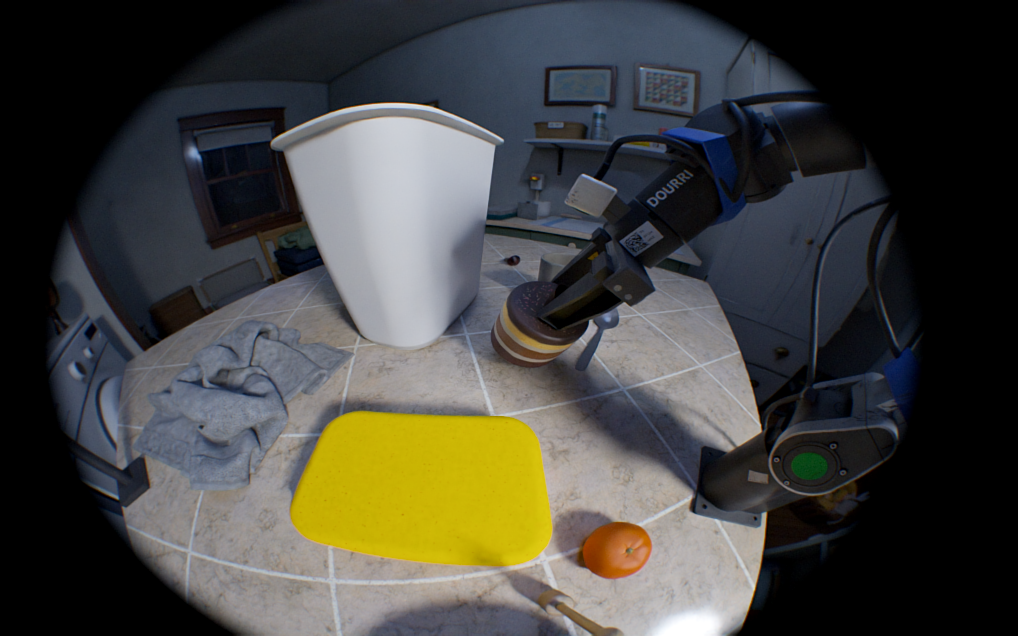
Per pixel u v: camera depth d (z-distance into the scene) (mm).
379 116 130
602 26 485
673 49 437
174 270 1206
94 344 225
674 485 170
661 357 333
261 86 921
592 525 150
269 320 410
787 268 603
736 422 219
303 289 529
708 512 135
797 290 608
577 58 711
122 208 599
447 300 339
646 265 168
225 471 135
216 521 110
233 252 1638
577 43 632
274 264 2003
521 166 1351
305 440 212
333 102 1519
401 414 206
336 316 421
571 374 308
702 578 83
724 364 312
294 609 66
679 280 617
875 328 517
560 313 216
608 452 212
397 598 96
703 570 90
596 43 592
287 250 1845
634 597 87
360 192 176
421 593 102
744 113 61
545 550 135
